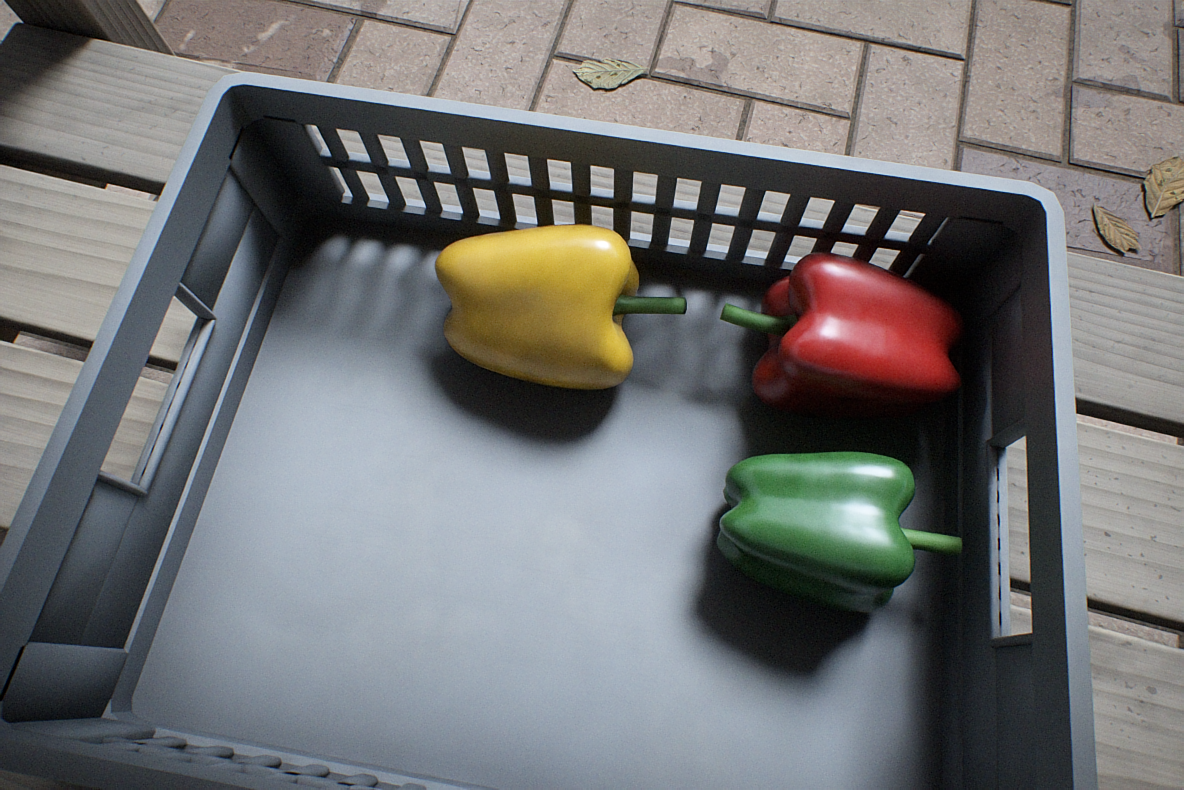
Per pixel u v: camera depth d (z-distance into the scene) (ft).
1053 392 1.021
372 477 1.341
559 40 2.786
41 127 1.655
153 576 1.219
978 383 1.277
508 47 2.767
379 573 1.282
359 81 2.710
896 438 1.370
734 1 2.849
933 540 1.171
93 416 1.027
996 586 1.111
